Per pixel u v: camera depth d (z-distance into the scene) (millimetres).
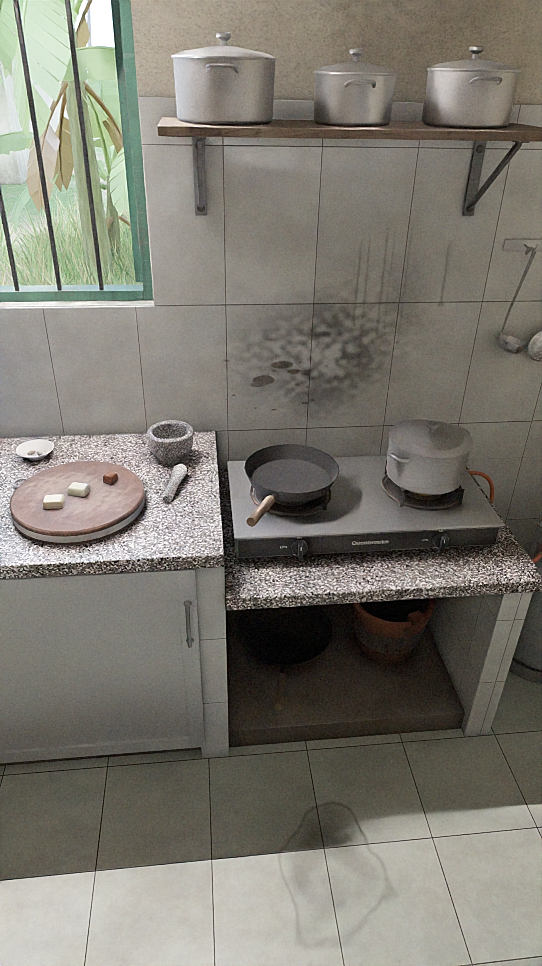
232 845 1755
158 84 1549
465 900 1651
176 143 1610
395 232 1781
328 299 1861
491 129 1456
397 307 1896
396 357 1980
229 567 1709
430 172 1709
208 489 1765
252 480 1807
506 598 1746
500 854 1750
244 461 1987
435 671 2175
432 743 2035
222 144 1622
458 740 2046
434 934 1585
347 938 1573
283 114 1601
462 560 1753
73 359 1875
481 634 1893
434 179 1719
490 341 1985
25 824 1792
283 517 1744
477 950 1558
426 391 2053
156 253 1744
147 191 1661
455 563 1742
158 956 1533
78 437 1995
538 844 1775
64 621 1614
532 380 2072
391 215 1756
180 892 1653
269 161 1654
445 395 2067
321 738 2030
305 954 1543
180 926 1588
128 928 1582
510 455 2218
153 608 1623
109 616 1621
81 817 1812
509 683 2241
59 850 1735
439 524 1732
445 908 1634
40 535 1536
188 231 1723
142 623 1645
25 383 1897
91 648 1672
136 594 1593
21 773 1920
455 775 1944
